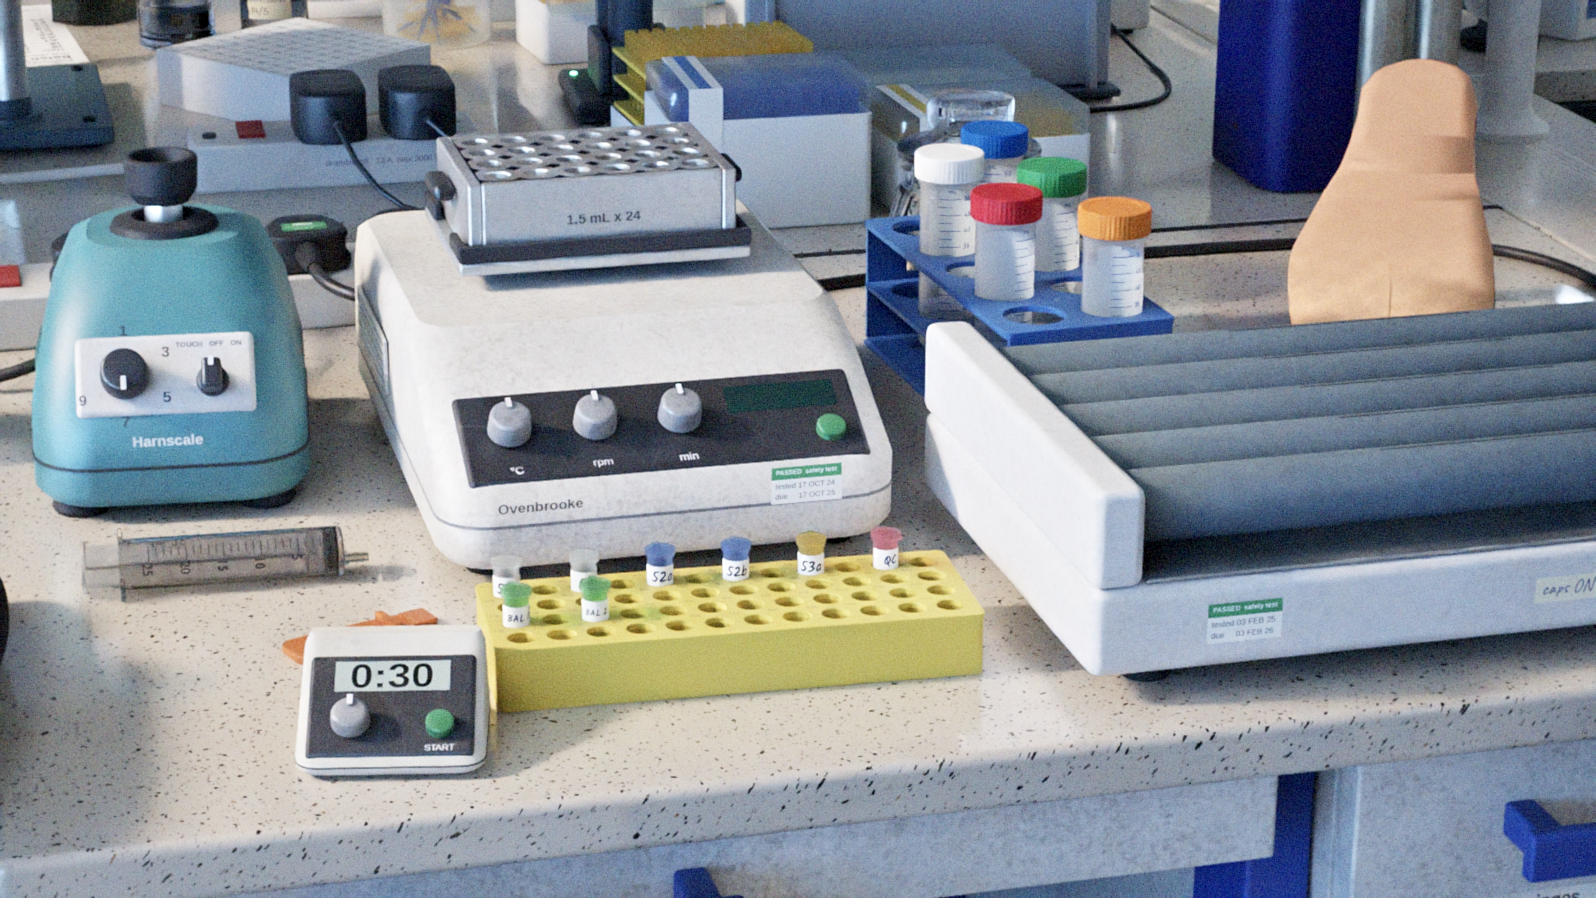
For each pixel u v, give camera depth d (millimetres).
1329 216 1663
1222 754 1277
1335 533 1330
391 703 1238
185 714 1281
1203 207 1994
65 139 2101
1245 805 1335
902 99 1991
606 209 1514
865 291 1824
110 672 1320
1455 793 1360
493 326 1458
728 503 1414
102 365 1450
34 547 1449
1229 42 2054
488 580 1415
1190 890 1548
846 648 1305
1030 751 1256
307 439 1503
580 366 1446
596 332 1463
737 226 1540
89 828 1186
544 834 1211
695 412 1416
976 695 1302
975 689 1308
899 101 1986
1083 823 1318
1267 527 1308
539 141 1570
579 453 1406
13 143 2093
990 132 1686
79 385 1460
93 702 1292
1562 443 1336
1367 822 1354
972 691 1306
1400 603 1310
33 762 1239
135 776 1228
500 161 1534
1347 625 1307
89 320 1473
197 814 1198
